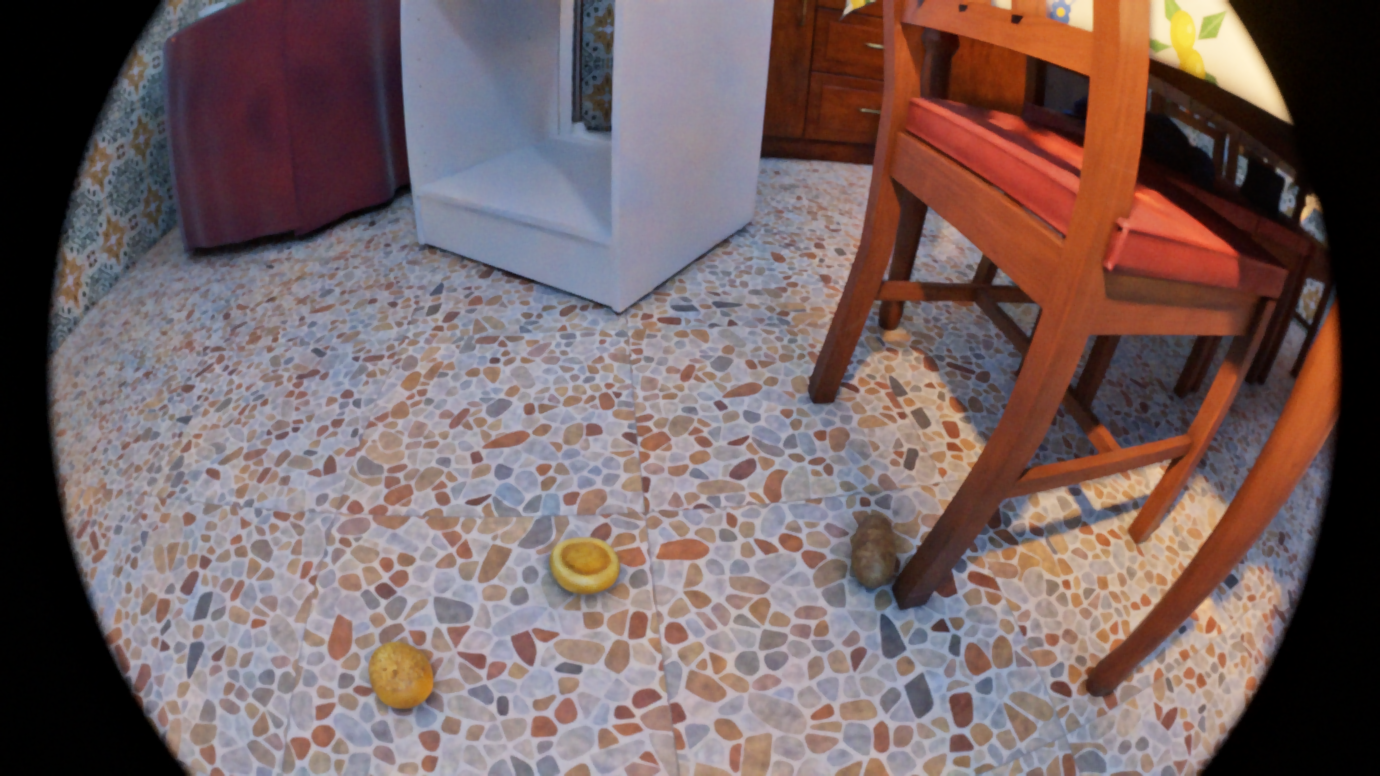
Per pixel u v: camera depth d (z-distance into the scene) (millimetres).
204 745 340
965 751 451
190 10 1257
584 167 1313
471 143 1298
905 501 742
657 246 1100
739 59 1111
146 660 387
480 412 840
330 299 1091
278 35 983
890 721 491
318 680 463
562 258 1085
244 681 429
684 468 777
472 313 1061
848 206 1637
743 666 548
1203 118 953
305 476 697
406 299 1096
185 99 949
